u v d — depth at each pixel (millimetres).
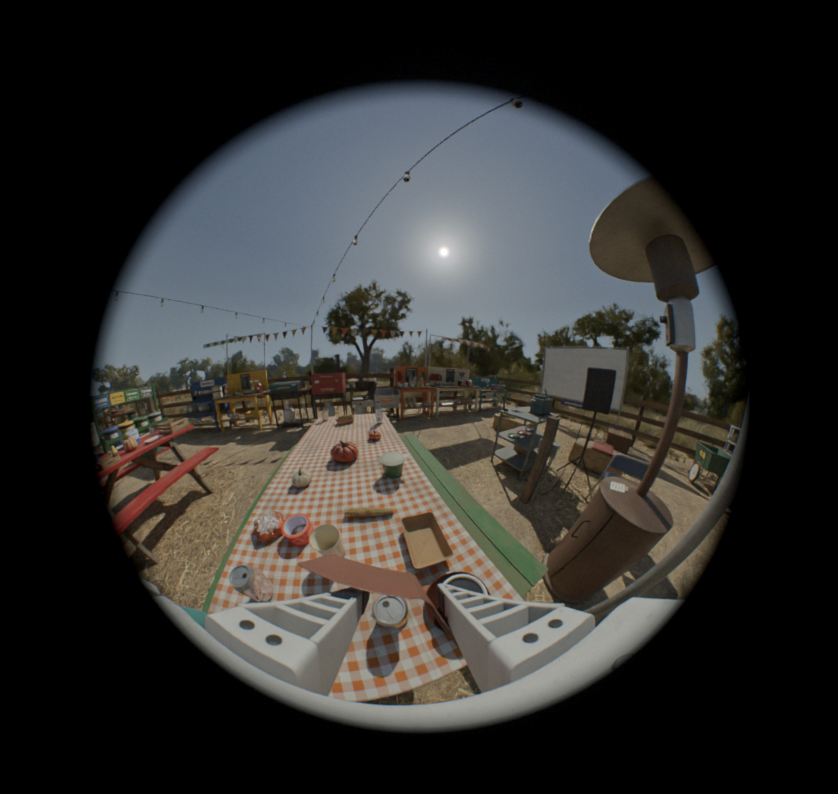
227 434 1936
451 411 4815
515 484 1466
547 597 319
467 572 244
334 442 937
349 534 343
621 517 220
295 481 469
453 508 783
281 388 2548
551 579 397
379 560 277
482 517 697
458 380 4668
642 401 1381
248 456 1505
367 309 15378
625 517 205
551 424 981
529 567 358
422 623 128
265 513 313
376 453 851
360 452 846
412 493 554
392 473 628
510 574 353
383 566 262
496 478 1621
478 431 3165
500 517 1060
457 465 1947
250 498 880
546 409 1578
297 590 141
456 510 766
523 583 298
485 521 666
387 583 53
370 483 595
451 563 274
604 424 2310
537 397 1612
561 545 496
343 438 1011
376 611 116
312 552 253
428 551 313
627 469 507
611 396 831
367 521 403
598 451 1299
